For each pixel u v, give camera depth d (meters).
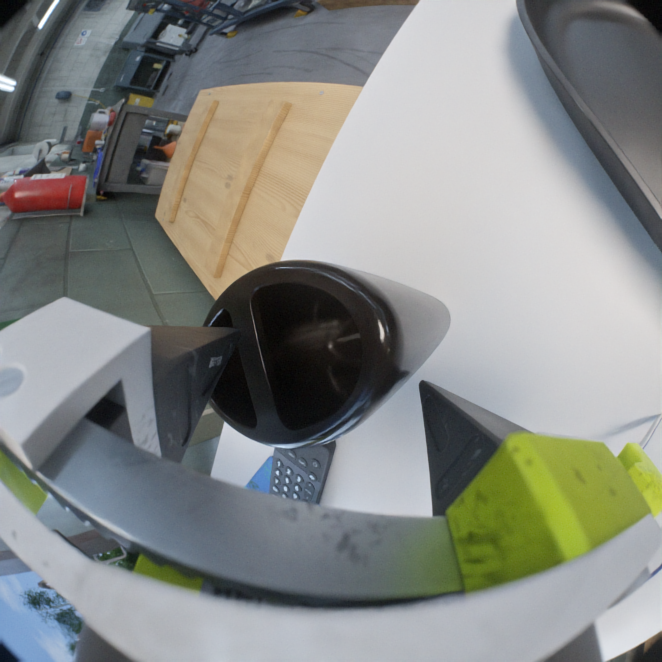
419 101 0.140
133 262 0.723
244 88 0.541
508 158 0.117
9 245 0.432
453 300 0.155
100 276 0.594
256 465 0.308
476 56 0.103
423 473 0.179
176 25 2.078
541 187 0.109
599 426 0.101
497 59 0.095
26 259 0.453
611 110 0.055
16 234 0.484
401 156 0.159
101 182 0.925
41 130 1.875
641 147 0.051
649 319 0.077
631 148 0.057
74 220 0.737
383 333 0.070
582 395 0.109
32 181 0.503
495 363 0.143
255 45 1.344
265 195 0.524
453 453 0.069
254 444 0.303
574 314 0.110
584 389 0.108
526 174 0.113
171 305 0.658
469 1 0.078
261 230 0.541
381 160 0.168
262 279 0.095
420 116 0.143
